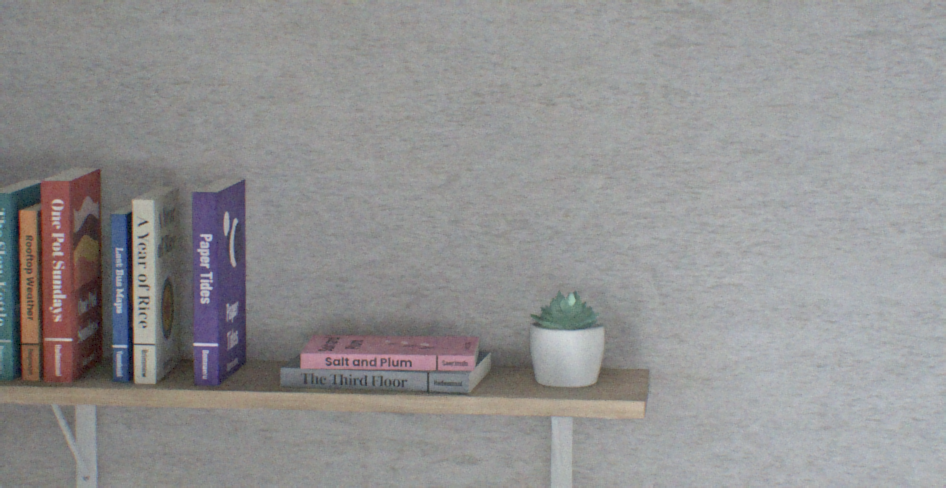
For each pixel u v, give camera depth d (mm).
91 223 2845
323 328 2909
